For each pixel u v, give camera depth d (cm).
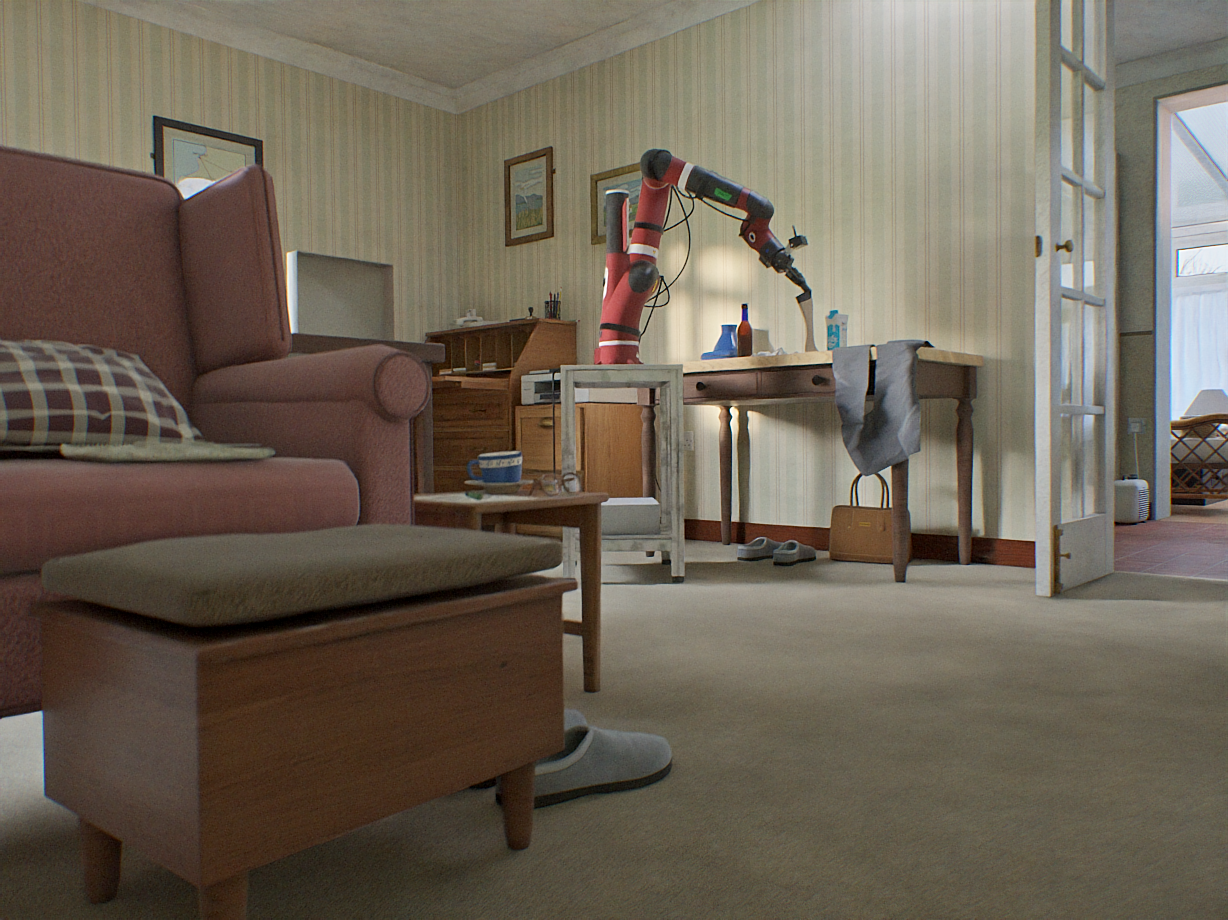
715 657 205.7
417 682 95.4
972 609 258.1
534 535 444.4
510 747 105.3
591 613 177.8
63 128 395.3
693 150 431.6
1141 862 105.9
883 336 371.7
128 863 108.4
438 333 516.0
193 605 78.1
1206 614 247.5
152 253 177.0
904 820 118.1
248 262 169.8
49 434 133.8
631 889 100.9
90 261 168.2
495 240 524.5
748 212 329.3
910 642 218.3
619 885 101.8
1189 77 491.2
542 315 500.7
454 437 479.0
